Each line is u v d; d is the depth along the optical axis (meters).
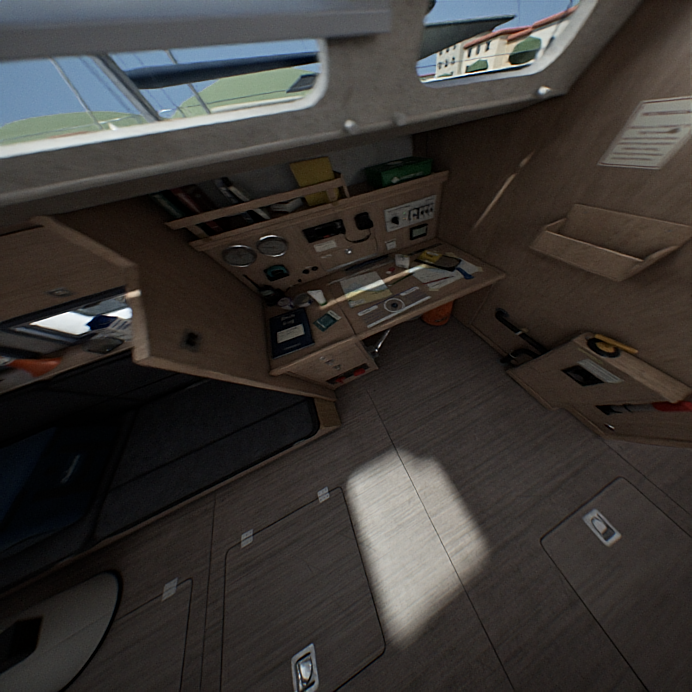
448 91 0.352
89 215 0.418
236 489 1.013
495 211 0.814
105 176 0.257
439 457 0.992
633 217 0.488
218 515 0.951
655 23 0.350
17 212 0.287
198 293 0.601
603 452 0.922
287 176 0.902
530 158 0.615
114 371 0.853
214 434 0.878
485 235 0.924
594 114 0.462
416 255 1.151
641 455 0.898
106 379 0.863
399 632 0.676
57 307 0.797
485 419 1.079
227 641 0.709
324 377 1.047
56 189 0.248
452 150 0.837
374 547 0.815
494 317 1.193
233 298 0.779
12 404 0.776
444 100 0.364
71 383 0.814
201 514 0.963
